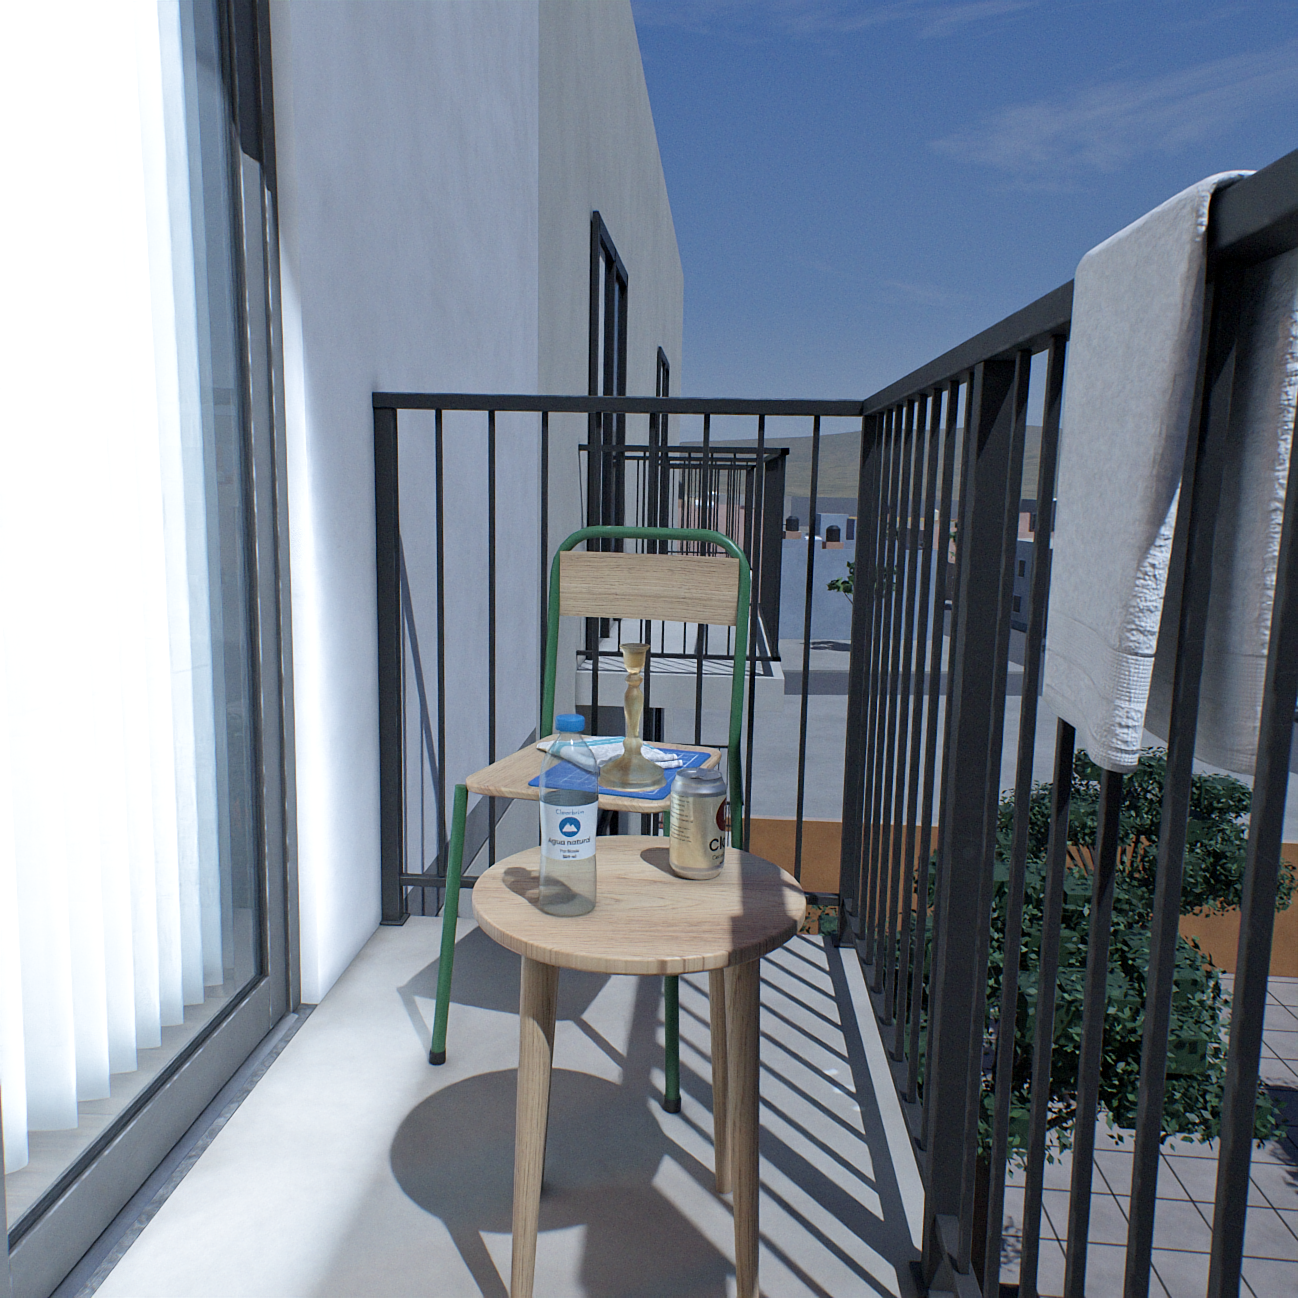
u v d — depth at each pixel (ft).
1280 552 1.791
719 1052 4.640
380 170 7.070
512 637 11.992
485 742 10.759
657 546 37.656
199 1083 5.236
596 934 3.732
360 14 6.642
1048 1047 3.006
